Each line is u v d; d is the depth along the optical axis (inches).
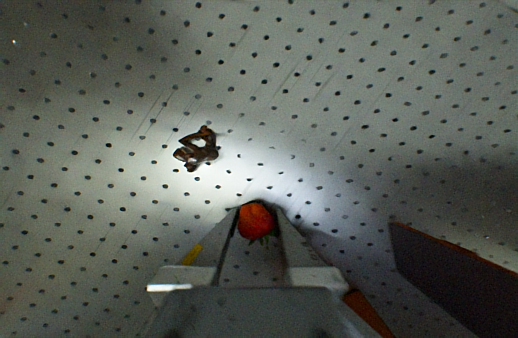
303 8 5.20
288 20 5.22
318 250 6.11
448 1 5.39
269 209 5.85
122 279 5.87
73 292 5.83
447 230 6.28
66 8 4.89
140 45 5.09
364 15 5.38
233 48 5.23
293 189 5.82
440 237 6.42
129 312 6.02
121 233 5.69
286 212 5.89
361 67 5.48
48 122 5.20
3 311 5.79
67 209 5.59
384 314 6.54
